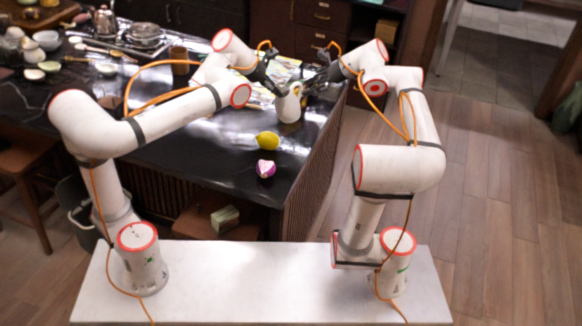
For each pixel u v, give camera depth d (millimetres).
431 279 1628
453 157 3282
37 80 2079
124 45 2410
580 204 3008
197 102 1274
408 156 1140
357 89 3513
